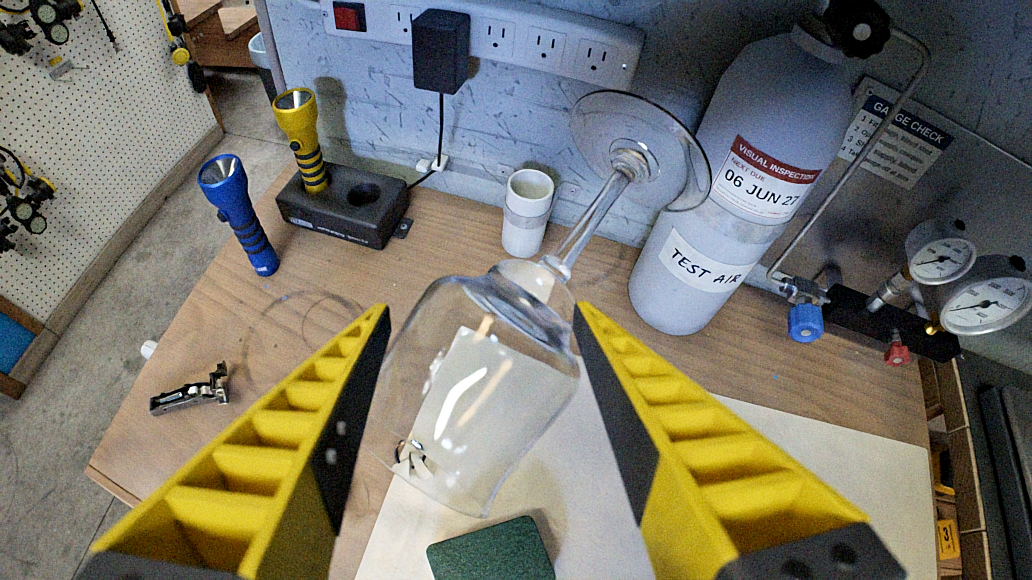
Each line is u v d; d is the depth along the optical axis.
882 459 0.442
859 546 0.056
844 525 0.064
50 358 1.185
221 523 0.065
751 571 0.055
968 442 0.427
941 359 0.425
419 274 0.517
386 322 0.156
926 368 0.546
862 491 0.419
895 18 0.261
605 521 0.391
